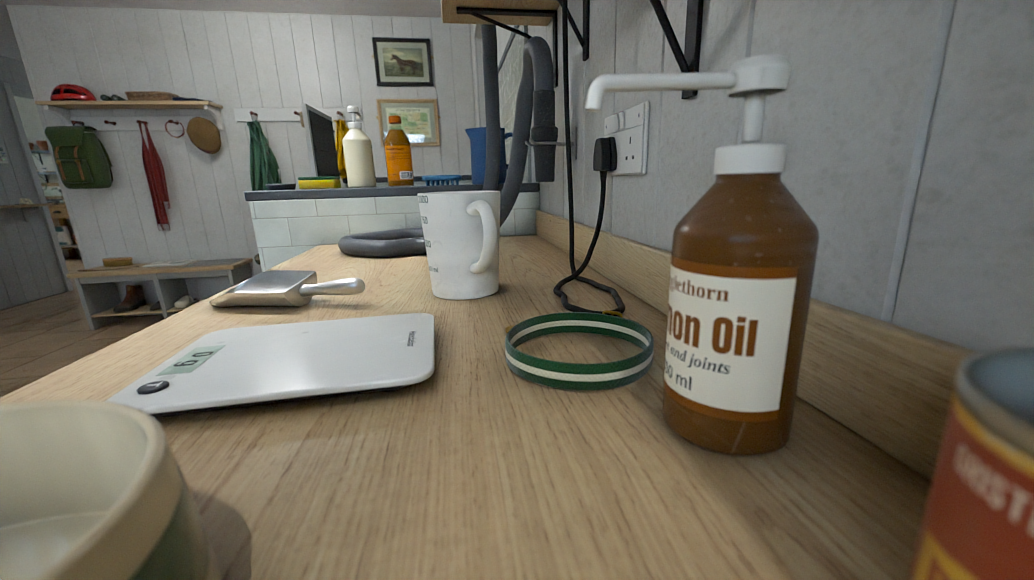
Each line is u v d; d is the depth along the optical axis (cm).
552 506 21.5
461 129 386.7
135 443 18.2
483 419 29.5
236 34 341.5
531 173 135.3
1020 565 8.0
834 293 29.1
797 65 30.8
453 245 56.8
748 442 24.1
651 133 53.6
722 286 22.5
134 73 336.9
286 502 22.3
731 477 23.2
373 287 67.9
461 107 382.1
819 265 30.1
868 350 25.4
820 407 29.1
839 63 27.5
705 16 41.0
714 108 40.6
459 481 23.5
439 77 373.2
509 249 101.3
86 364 40.8
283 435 28.3
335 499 22.4
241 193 370.2
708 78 21.9
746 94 23.0
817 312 28.8
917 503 21.0
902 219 24.4
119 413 17.8
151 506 13.4
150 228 365.4
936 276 22.8
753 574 17.6
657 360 38.2
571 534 19.8
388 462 25.2
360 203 117.0
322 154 185.2
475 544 19.4
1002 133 19.6
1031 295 19.0
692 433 25.5
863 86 26.0
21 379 258.1
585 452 25.7
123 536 12.1
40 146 674.5
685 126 45.8
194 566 15.0
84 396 34.4
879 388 24.8
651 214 55.1
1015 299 19.6
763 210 21.8
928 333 23.4
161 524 13.7
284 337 41.2
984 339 20.9
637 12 55.0
